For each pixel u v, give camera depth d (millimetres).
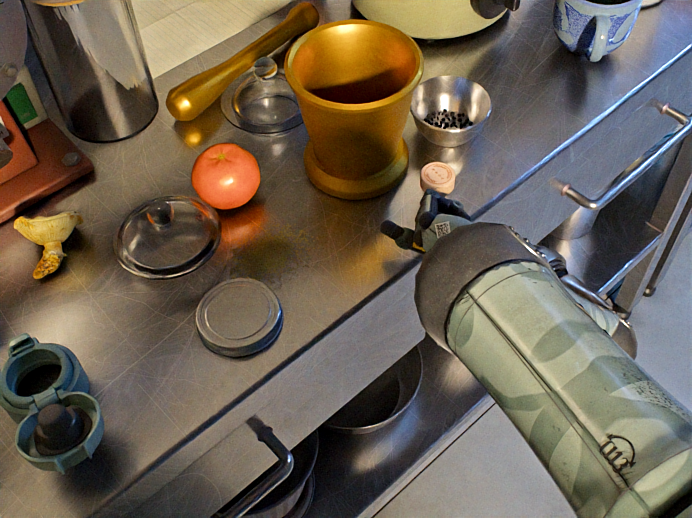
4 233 735
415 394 1147
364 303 679
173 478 623
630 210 1455
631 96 834
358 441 1188
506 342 352
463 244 394
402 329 815
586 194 973
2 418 619
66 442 561
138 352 653
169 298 686
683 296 1695
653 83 856
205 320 657
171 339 660
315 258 708
